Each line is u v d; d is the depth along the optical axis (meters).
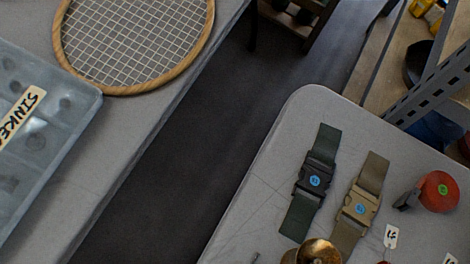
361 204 0.610
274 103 1.529
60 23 0.633
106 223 1.246
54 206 0.538
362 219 0.601
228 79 1.532
